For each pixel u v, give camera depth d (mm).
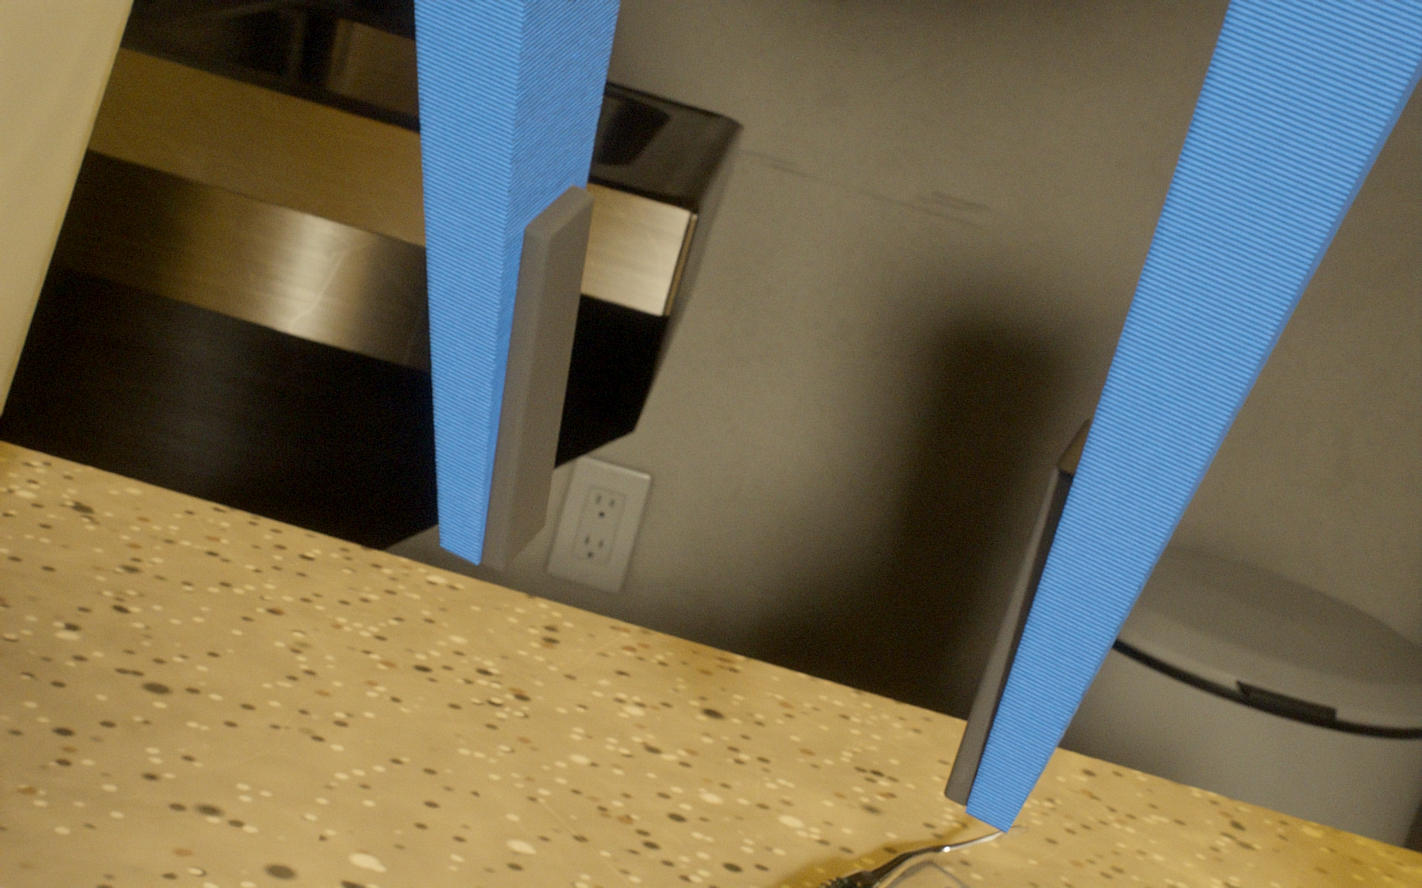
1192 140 131
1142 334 140
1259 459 2139
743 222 2123
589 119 166
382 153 1010
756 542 2185
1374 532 2147
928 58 2082
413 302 1025
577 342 1024
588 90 164
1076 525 152
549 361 174
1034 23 2070
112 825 233
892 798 299
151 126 1014
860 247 2121
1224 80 128
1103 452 147
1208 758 1819
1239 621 1863
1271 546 2156
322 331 1030
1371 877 321
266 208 1021
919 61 2083
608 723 297
